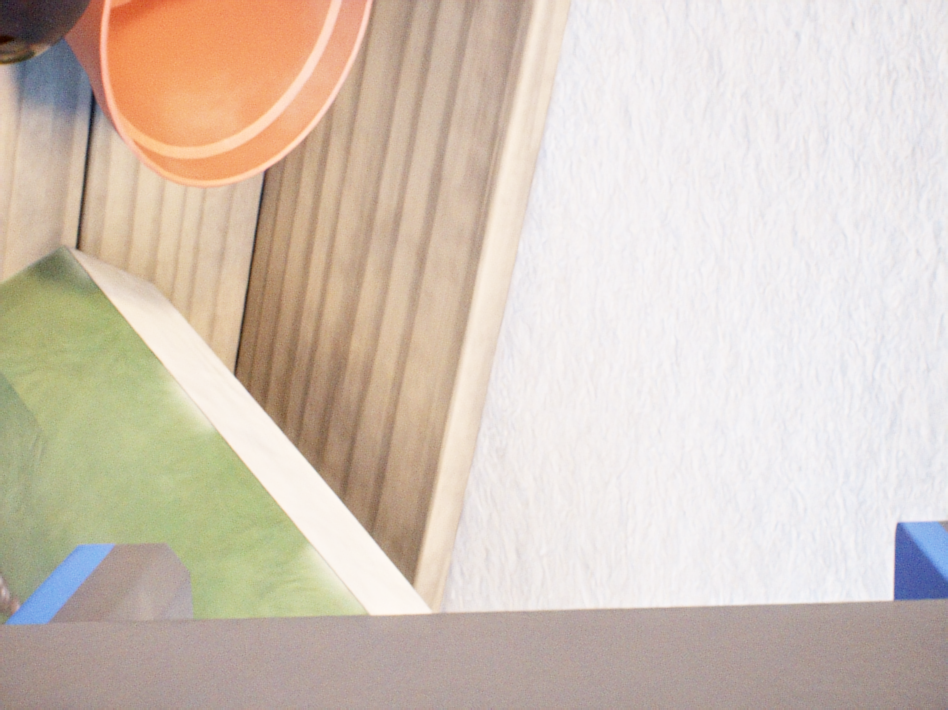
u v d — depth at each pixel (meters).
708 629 0.080
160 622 0.083
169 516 0.632
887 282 0.571
